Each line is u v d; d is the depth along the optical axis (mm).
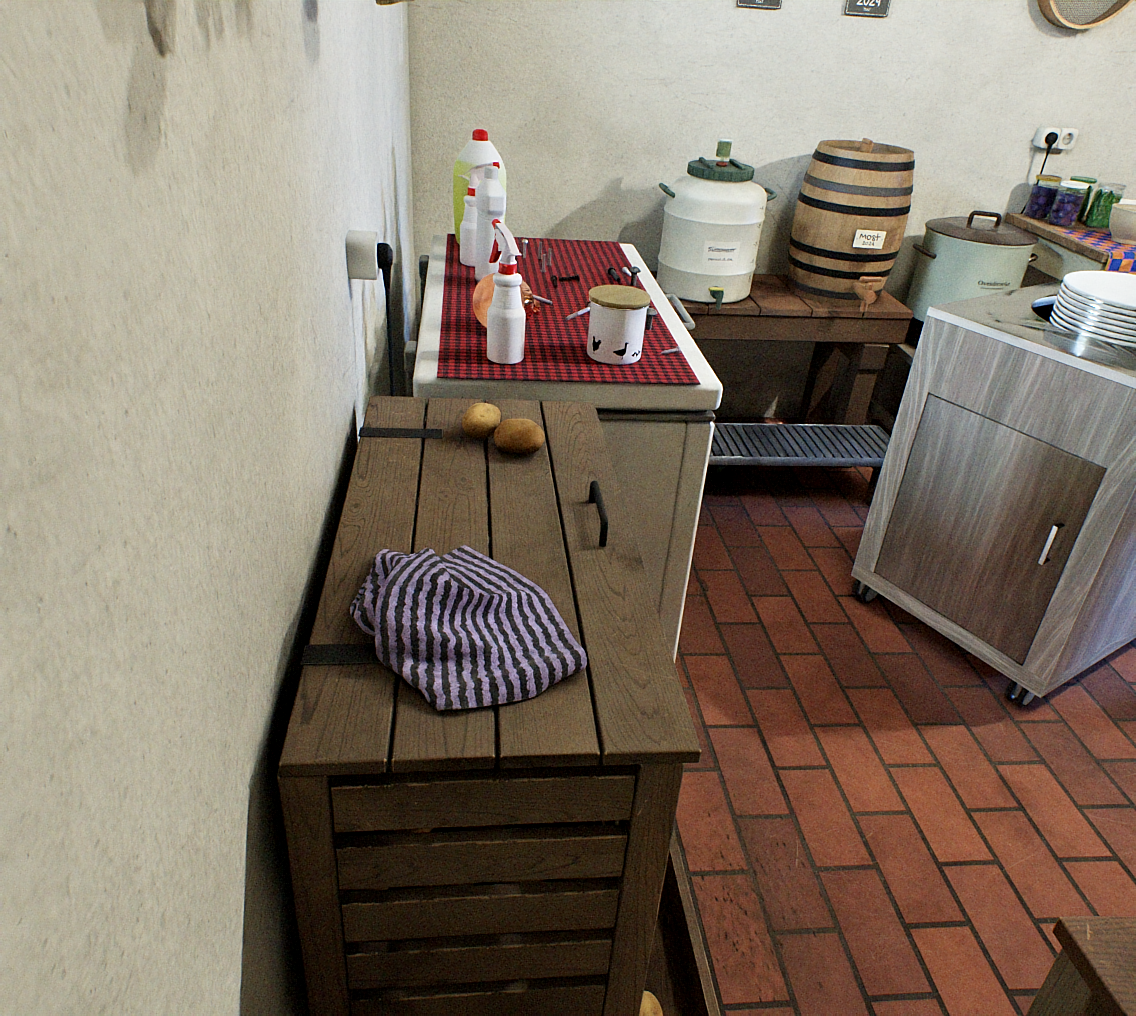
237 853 726
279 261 869
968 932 1636
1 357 350
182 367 573
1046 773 1997
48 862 395
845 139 3099
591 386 1596
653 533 1776
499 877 885
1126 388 1786
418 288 3204
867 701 2161
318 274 1098
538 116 2955
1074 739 2100
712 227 2770
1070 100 3115
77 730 421
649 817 857
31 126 375
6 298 354
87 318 429
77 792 422
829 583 2595
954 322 2065
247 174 742
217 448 654
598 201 3115
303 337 996
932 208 3257
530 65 2876
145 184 506
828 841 1789
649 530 1771
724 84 2967
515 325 1592
